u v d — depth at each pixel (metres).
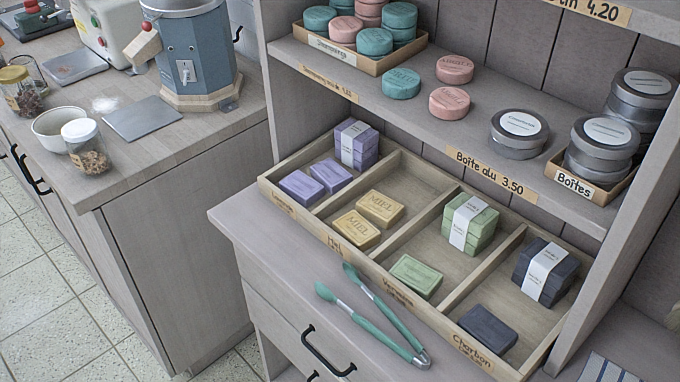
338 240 1.020
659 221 0.798
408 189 1.169
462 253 1.035
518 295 0.963
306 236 1.089
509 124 0.746
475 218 0.984
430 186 1.175
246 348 1.887
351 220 1.066
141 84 1.480
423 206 1.130
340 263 1.037
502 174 0.727
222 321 1.733
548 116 0.819
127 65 1.520
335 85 0.905
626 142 0.652
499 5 0.853
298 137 1.200
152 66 1.550
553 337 0.857
